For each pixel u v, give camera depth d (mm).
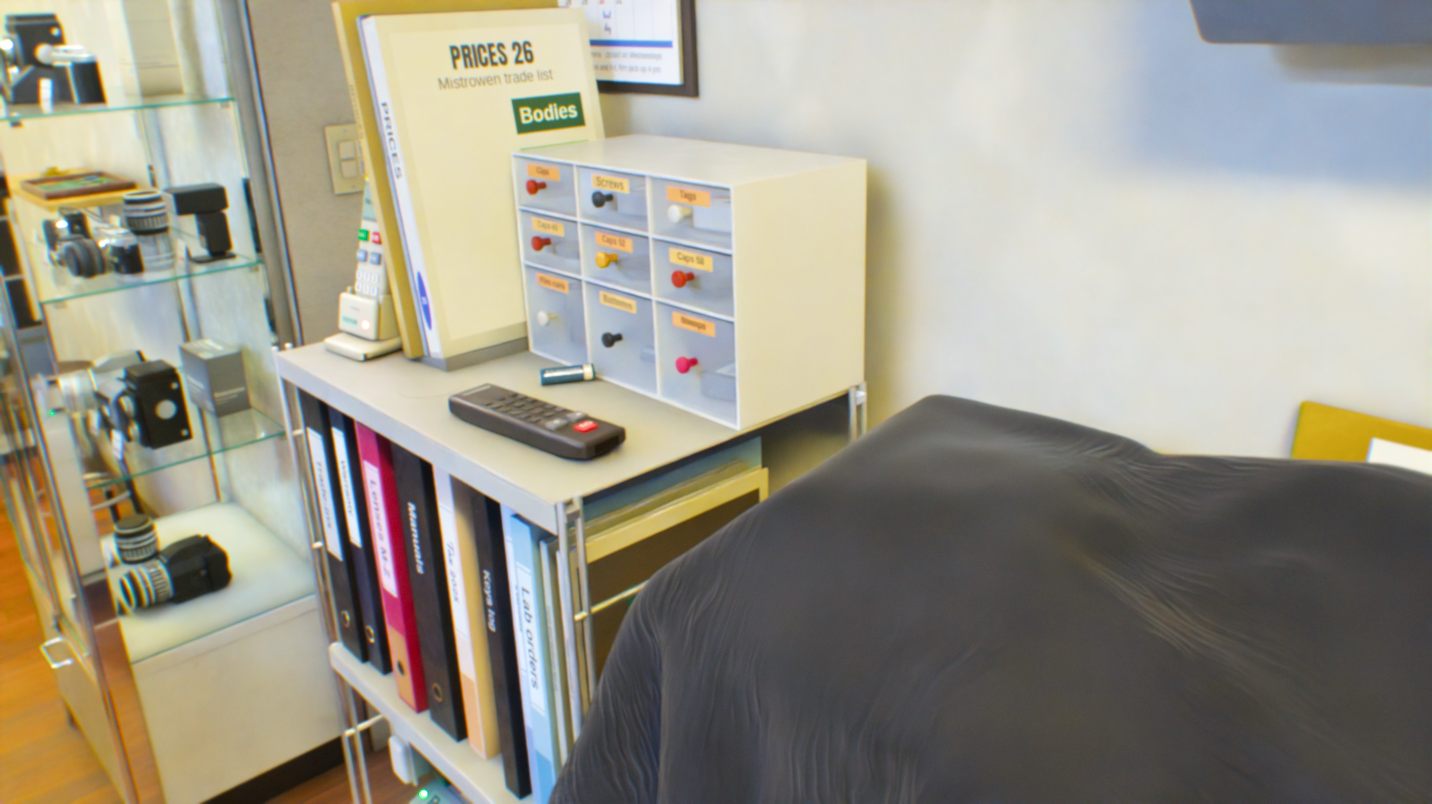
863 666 575
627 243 896
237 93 1807
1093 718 535
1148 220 741
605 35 1105
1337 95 637
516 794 957
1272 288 692
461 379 985
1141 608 564
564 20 1066
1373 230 641
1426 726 522
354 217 1990
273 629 2076
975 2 796
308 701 2162
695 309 852
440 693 1027
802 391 890
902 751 540
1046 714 533
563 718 850
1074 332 804
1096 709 537
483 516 866
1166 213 730
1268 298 695
